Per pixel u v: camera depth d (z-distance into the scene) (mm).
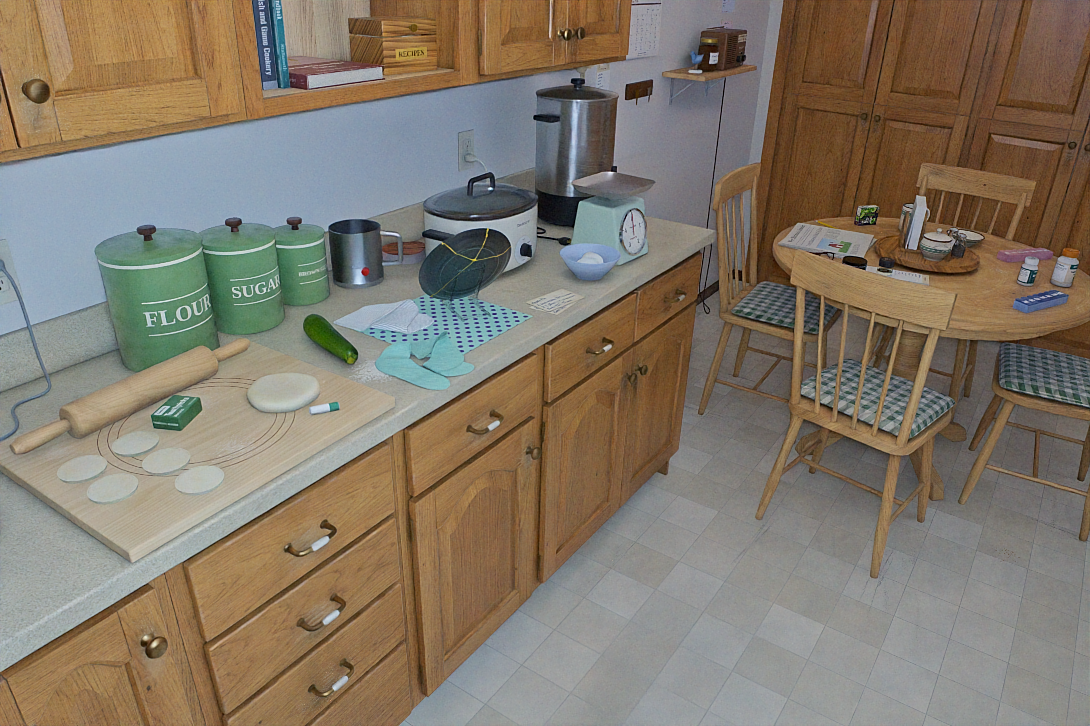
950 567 2413
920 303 1948
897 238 2814
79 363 1519
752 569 2388
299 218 1762
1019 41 3370
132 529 1057
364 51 1693
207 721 1257
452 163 2290
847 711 1931
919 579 2362
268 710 1342
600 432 2154
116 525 1063
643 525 2563
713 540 2505
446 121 2218
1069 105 3351
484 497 1743
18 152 1071
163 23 1167
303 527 1289
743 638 2140
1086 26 3211
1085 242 3502
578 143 2238
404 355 1578
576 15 2031
